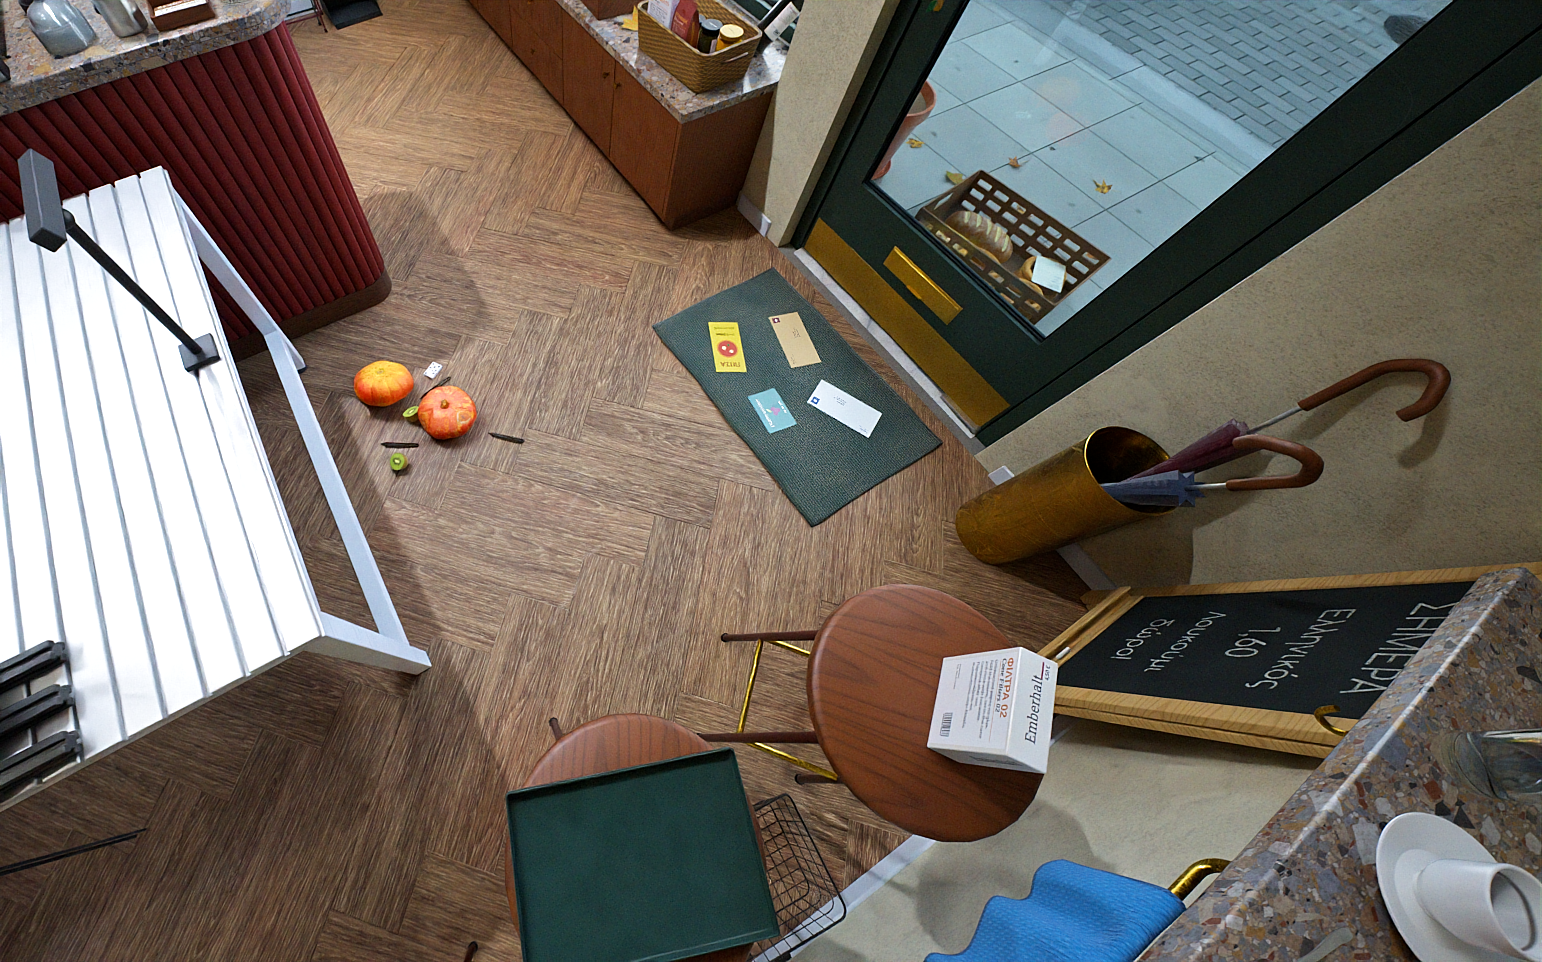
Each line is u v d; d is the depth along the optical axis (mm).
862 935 1072
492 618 1508
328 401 1811
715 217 2172
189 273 1063
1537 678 459
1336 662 846
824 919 1173
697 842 664
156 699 733
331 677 1443
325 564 1575
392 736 1382
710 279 2032
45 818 1301
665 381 1838
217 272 1419
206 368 966
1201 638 1086
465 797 1324
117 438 906
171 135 1253
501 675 1444
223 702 1417
